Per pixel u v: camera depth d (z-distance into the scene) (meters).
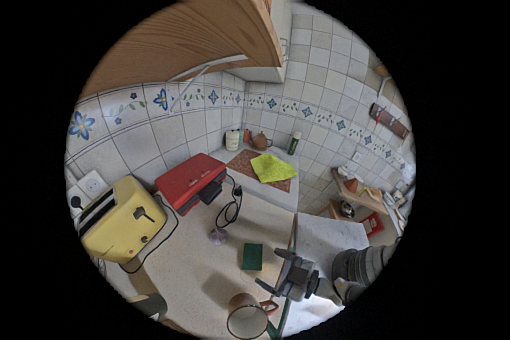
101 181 0.126
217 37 0.061
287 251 0.176
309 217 0.323
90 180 0.090
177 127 0.367
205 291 0.123
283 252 0.178
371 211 0.410
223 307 0.093
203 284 0.138
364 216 0.474
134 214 0.134
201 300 0.100
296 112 0.613
